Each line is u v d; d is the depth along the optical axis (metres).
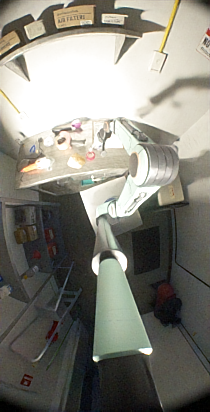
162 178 0.101
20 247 0.753
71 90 0.324
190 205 0.840
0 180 0.617
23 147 0.575
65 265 1.282
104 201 0.688
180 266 0.914
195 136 0.560
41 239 0.795
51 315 0.484
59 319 0.478
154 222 1.325
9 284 0.341
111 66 0.200
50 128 0.586
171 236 1.229
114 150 0.549
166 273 1.219
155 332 0.548
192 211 0.811
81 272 1.267
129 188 0.181
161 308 0.788
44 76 0.194
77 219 1.353
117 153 0.547
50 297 0.872
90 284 1.240
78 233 1.333
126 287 0.054
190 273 0.700
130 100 0.424
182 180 0.925
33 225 0.775
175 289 0.906
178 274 0.937
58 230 1.224
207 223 0.595
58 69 0.181
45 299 0.765
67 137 0.500
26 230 0.688
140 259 1.267
